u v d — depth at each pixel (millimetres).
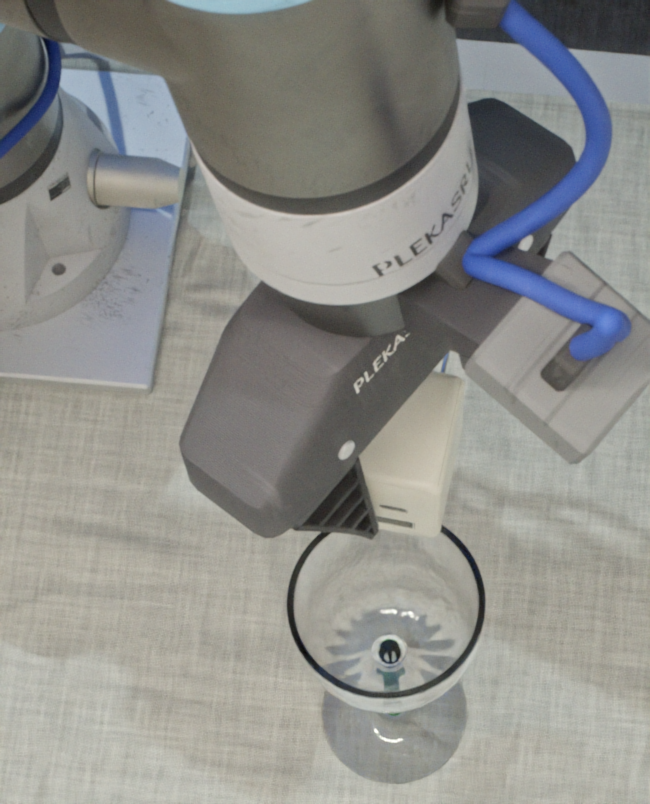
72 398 924
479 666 885
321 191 406
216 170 416
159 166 885
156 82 957
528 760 873
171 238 935
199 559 901
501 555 898
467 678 883
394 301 470
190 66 370
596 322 405
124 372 916
